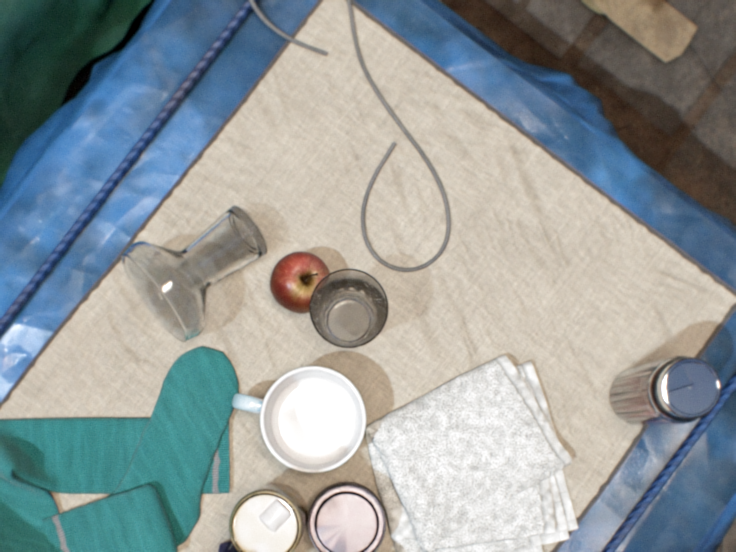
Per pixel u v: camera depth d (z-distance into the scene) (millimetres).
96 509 1038
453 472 1035
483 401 1040
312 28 1081
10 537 1054
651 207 1075
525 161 1075
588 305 1070
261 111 1078
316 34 1080
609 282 1071
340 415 1061
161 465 1049
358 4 1081
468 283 1072
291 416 1061
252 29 1081
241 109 1078
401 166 1076
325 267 1026
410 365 1068
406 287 1072
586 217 1074
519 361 1068
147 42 1081
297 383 1059
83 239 1074
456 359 1068
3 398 1068
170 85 1080
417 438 1033
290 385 1056
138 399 1068
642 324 1070
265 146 1077
